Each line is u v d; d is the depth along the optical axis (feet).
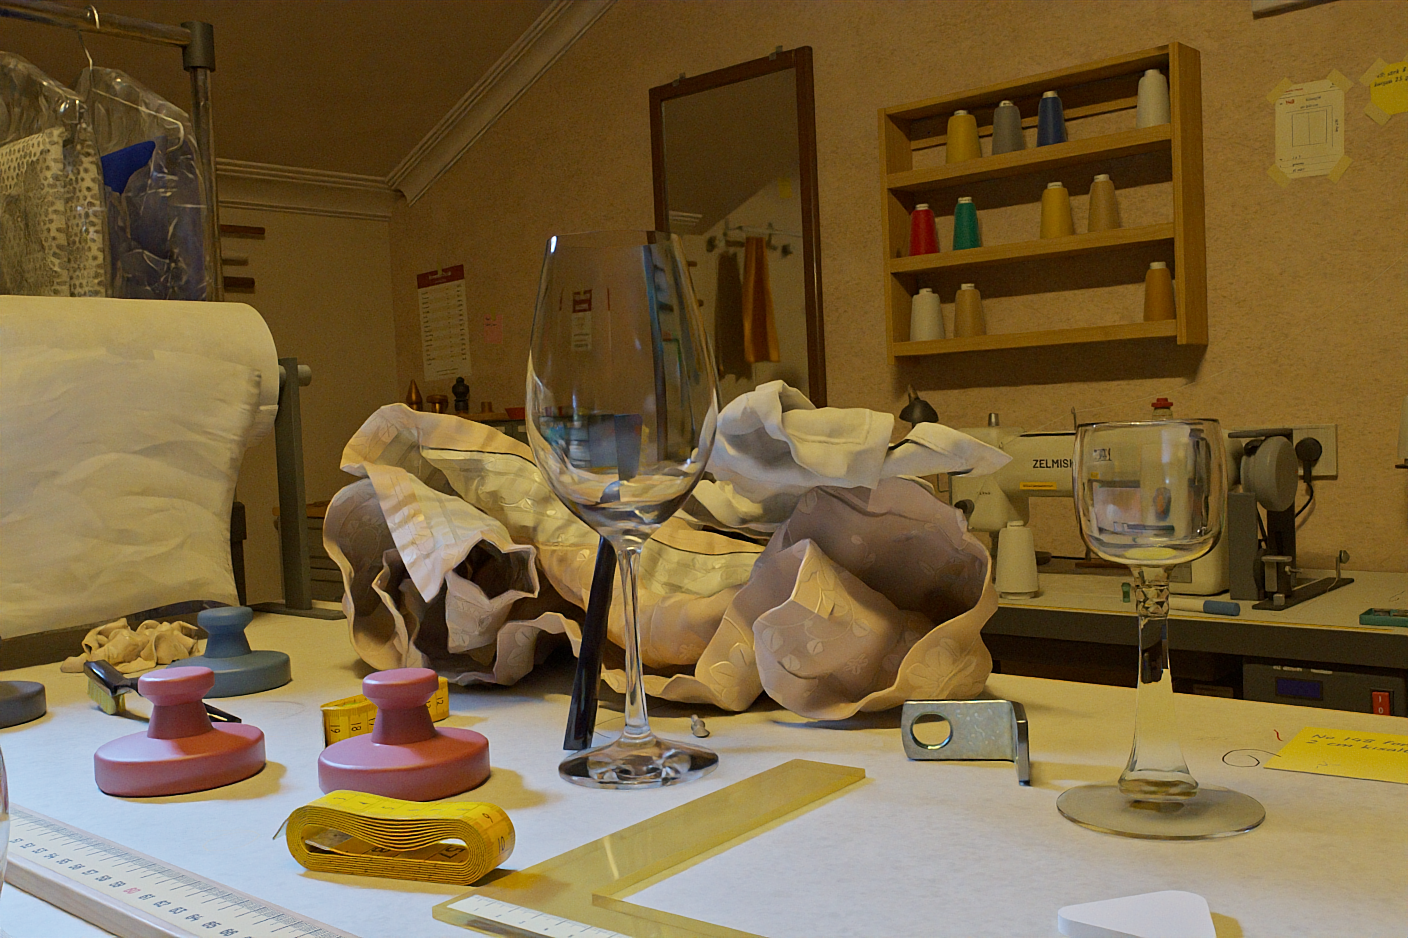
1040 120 7.782
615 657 2.577
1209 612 5.782
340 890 1.461
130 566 3.149
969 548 2.131
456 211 11.803
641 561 2.628
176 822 1.748
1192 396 7.528
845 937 1.268
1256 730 1.966
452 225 11.853
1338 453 7.030
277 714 2.392
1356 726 1.963
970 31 8.306
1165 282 7.379
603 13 10.405
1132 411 7.769
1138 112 7.384
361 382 12.270
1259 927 1.247
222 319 3.408
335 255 12.070
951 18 8.389
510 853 1.499
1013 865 1.443
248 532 11.439
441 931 1.329
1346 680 5.289
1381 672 5.200
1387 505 6.888
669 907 1.366
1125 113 7.678
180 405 3.255
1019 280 8.196
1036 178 8.075
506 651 2.465
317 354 11.934
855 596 2.120
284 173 11.336
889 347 8.489
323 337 11.979
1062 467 6.710
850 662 2.123
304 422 11.837
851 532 2.169
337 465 12.083
